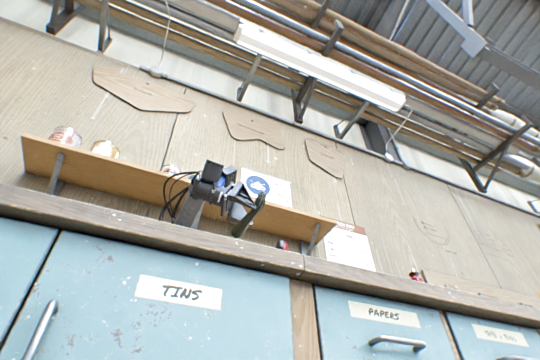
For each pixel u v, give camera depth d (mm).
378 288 763
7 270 488
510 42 4411
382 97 2273
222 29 2315
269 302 642
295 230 1609
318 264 720
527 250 2682
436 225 2333
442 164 3643
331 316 696
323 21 2853
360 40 2981
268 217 1530
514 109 4862
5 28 1763
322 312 693
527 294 2260
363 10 3992
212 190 1043
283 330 616
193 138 1837
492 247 2471
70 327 477
